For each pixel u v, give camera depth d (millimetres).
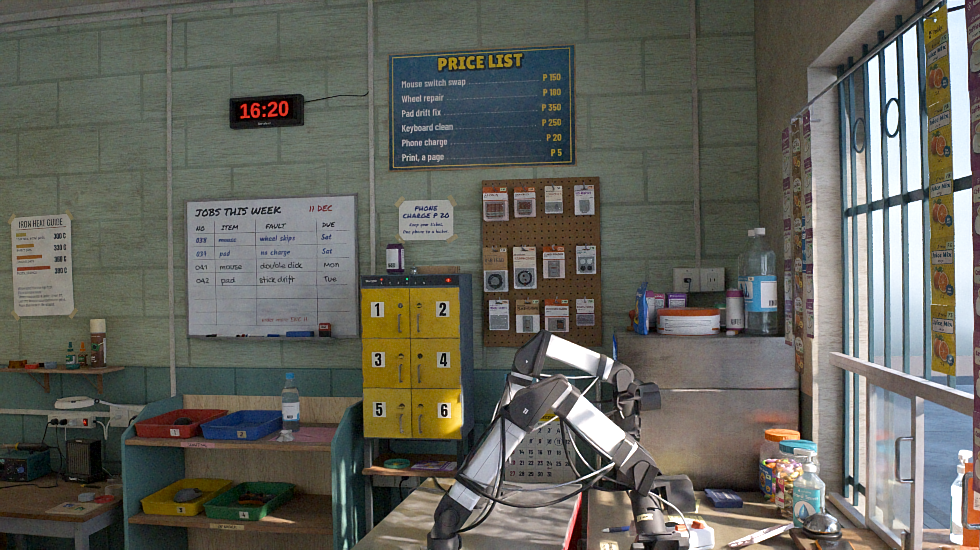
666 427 2078
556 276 2600
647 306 2171
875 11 1503
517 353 1881
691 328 2106
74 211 2934
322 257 2764
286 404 2567
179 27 2860
